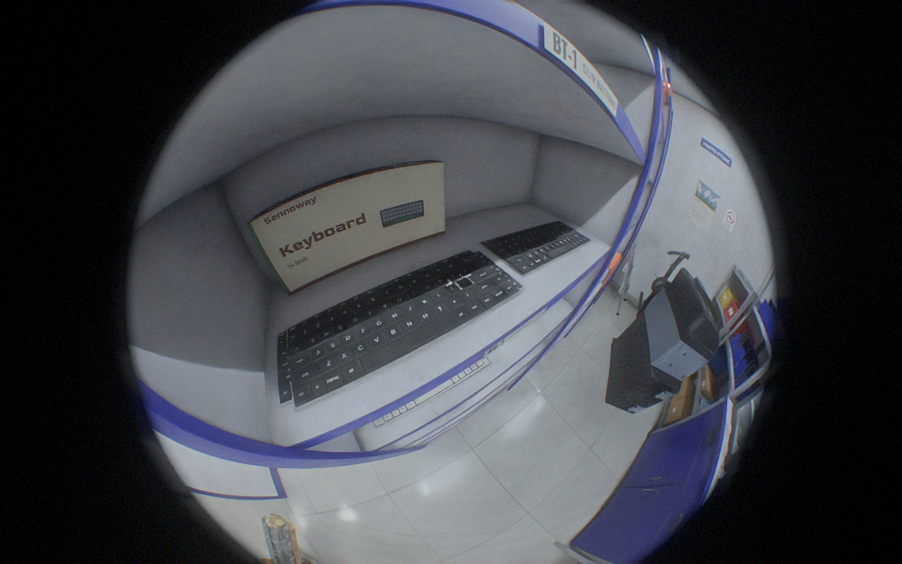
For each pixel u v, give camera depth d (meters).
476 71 0.054
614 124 0.073
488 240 0.322
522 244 0.317
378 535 0.448
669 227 0.972
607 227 0.341
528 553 0.328
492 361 0.420
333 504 0.546
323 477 0.669
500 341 0.193
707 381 0.402
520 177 0.428
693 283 0.482
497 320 0.208
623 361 1.027
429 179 0.255
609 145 0.170
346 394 0.147
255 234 0.149
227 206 0.123
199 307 0.068
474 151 0.316
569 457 0.789
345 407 0.138
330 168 0.206
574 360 1.285
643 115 0.115
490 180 0.388
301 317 0.206
